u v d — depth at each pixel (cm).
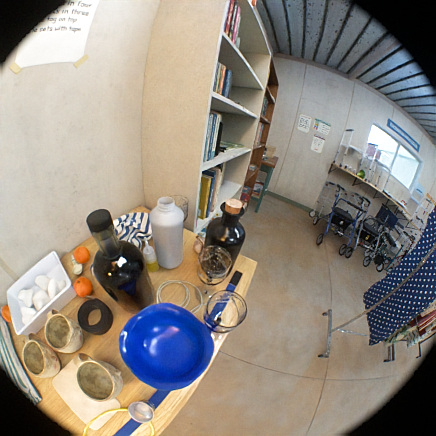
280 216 230.8
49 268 29.3
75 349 14.9
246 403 44.0
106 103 32.4
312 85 148.4
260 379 59.0
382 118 102.7
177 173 52.9
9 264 15.8
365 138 141.9
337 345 69.9
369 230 139.4
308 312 102.8
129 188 59.1
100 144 38.5
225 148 75.7
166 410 12.2
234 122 101.0
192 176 50.5
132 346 19.7
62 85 16.6
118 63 26.2
